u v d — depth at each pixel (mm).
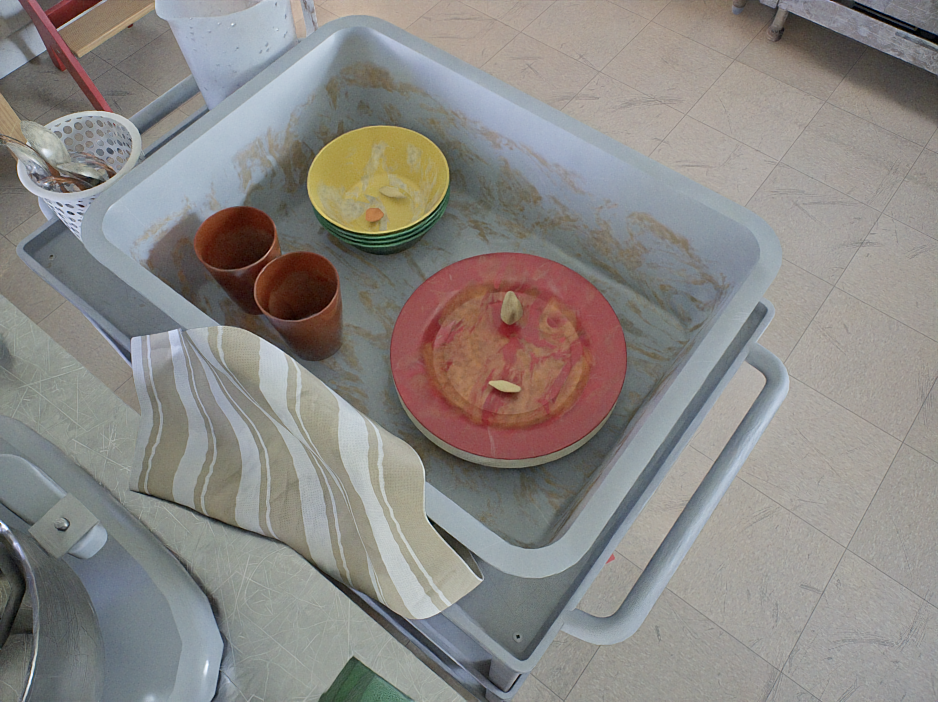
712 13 2380
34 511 501
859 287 1853
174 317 598
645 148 2091
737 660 1427
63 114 2173
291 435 636
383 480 528
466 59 2280
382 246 746
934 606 1474
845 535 1545
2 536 532
